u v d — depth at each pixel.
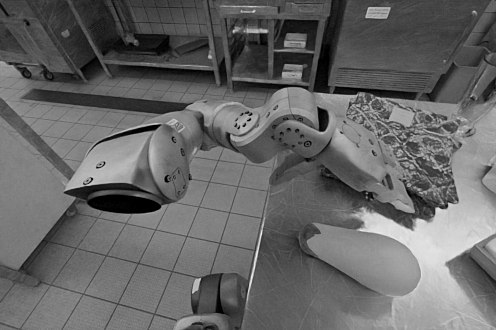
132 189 0.182
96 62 2.818
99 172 0.177
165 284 1.194
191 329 0.379
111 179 0.170
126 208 0.217
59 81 2.574
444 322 0.308
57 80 2.591
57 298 1.180
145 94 2.318
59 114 2.182
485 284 0.333
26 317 1.134
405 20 1.509
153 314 1.113
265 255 0.376
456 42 1.536
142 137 0.203
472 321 0.307
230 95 2.228
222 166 1.673
